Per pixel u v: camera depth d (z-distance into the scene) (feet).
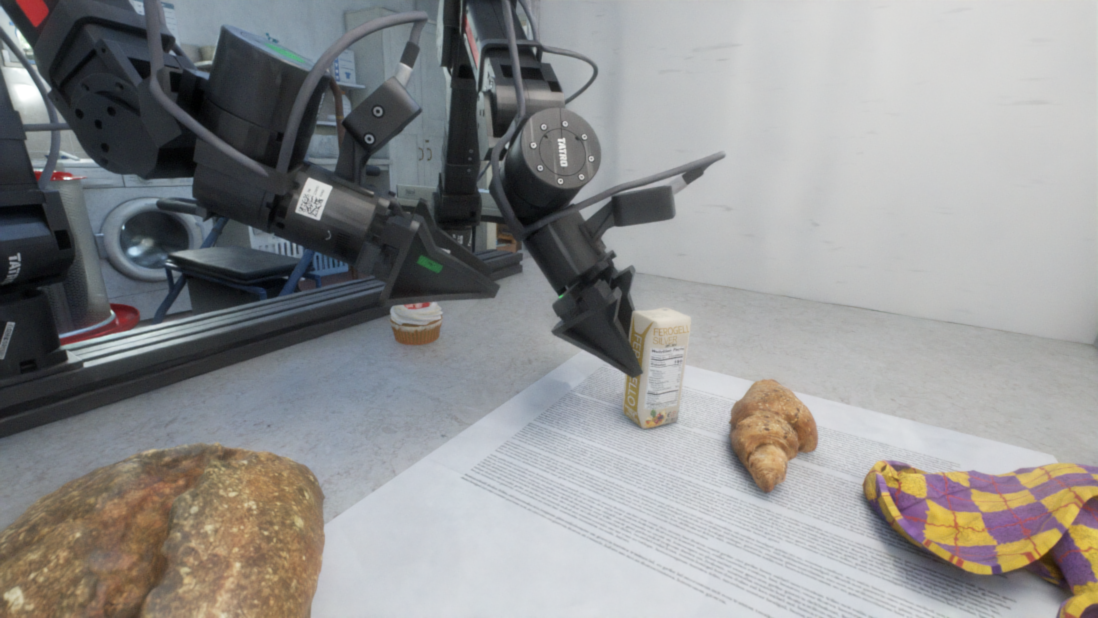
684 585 0.895
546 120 1.127
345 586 0.870
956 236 2.397
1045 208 2.215
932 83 2.322
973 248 2.379
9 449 1.224
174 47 1.154
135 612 0.566
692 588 0.889
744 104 2.774
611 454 1.283
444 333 2.106
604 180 3.329
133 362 1.477
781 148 2.716
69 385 1.359
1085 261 2.176
